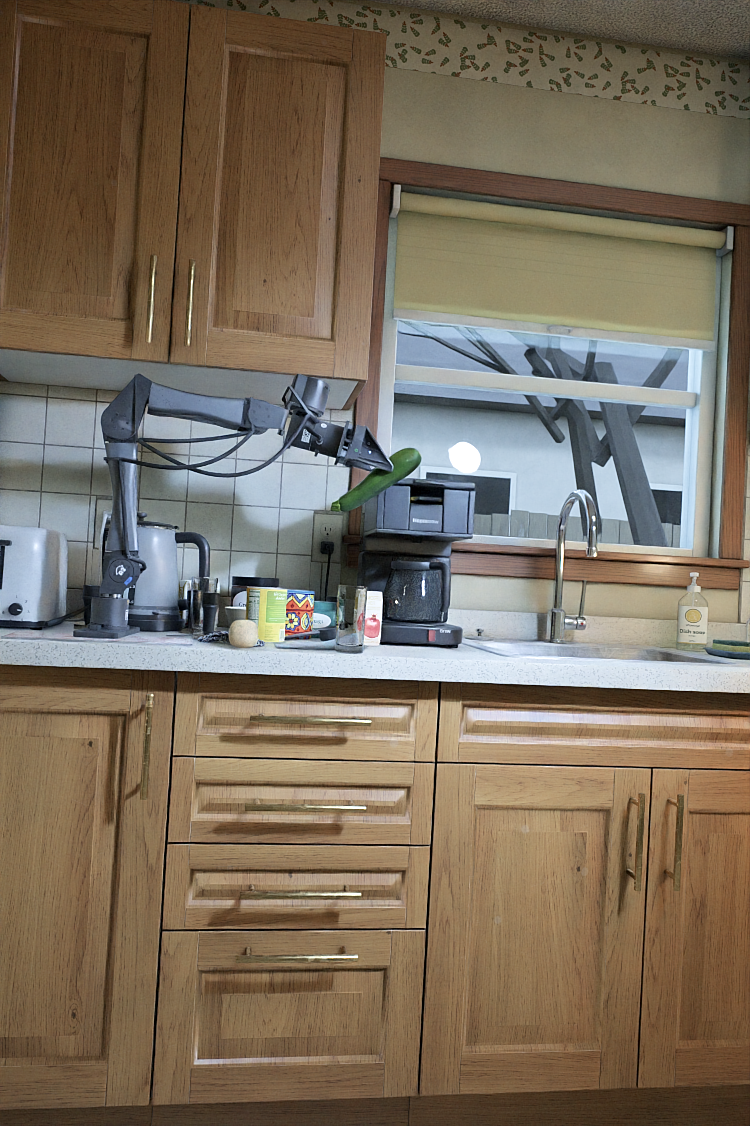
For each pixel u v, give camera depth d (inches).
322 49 68.84
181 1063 56.11
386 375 83.84
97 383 75.66
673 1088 63.85
